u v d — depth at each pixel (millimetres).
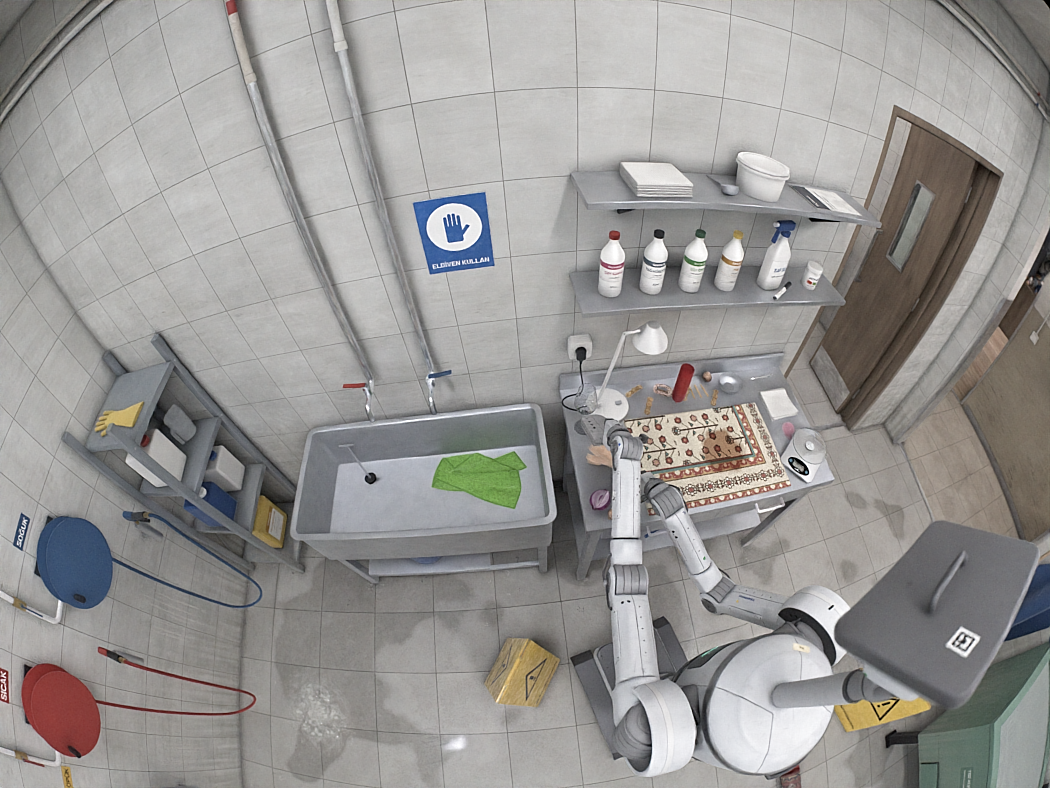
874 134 787
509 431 1829
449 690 1723
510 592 2024
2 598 454
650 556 2073
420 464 1913
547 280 1281
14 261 623
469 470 1859
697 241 1052
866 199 993
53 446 879
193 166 784
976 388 2140
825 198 926
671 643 1668
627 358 1606
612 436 1148
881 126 755
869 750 1109
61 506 877
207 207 896
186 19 445
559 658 1796
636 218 1114
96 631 875
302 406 1658
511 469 1845
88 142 570
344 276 1184
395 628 1927
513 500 1771
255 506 1777
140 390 1196
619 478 1073
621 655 783
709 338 1545
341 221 1034
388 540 1471
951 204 1090
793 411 1525
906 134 1457
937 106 605
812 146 875
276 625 1920
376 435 1768
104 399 1196
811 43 607
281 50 615
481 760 1492
